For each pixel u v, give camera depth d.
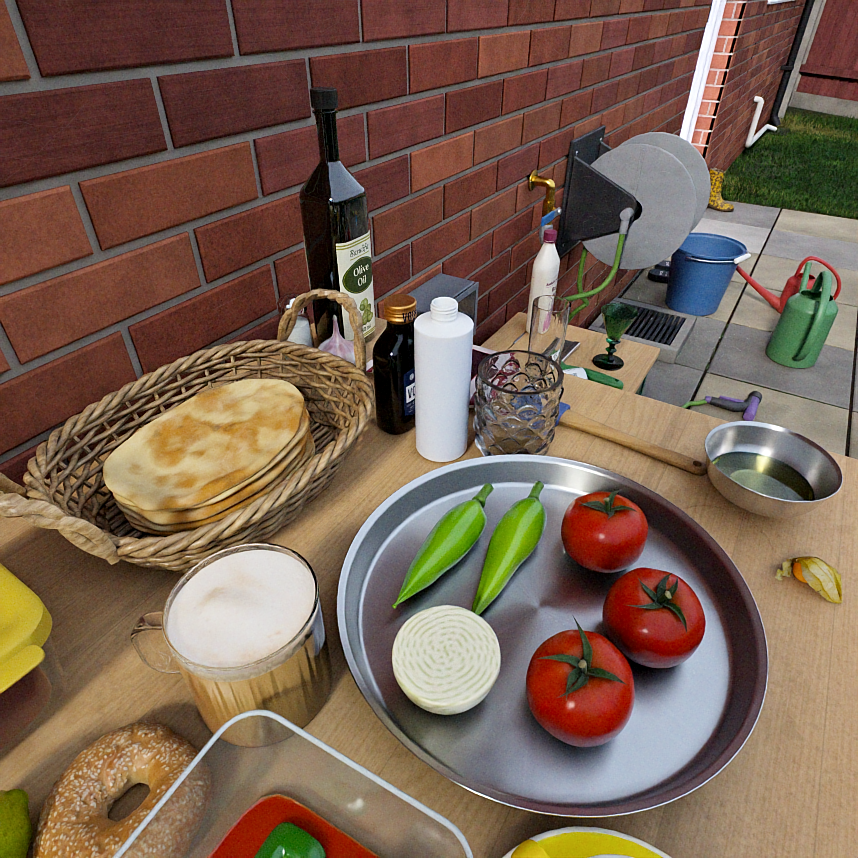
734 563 0.479
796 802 0.339
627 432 0.619
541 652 0.364
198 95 0.616
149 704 0.385
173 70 0.590
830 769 0.353
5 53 0.465
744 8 3.008
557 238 1.702
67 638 0.424
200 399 0.569
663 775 0.349
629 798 0.338
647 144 1.489
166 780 0.326
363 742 0.366
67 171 0.532
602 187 1.577
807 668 0.405
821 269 2.889
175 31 0.574
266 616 0.337
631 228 1.612
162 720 0.376
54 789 0.321
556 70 1.337
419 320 0.513
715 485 0.520
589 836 0.309
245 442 0.517
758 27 3.558
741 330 2.378
